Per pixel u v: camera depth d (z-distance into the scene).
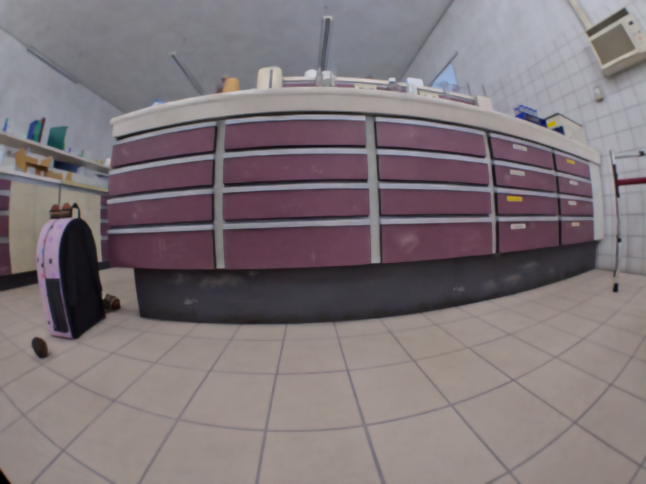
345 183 0.851
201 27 2.704
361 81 1.393
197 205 0.782
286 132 0.810
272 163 0.807
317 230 0.825
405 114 0.842
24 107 1.310
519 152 0.917
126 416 0.278
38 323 0.455
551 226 0.946
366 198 0.841
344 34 3.378
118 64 2.769
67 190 1.324
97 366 0.400
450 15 2.468
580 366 0.330
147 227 0.775
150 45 2.683
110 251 0.739
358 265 0.927
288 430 0.349
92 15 1.339
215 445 0.283
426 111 0.846
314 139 0.821
